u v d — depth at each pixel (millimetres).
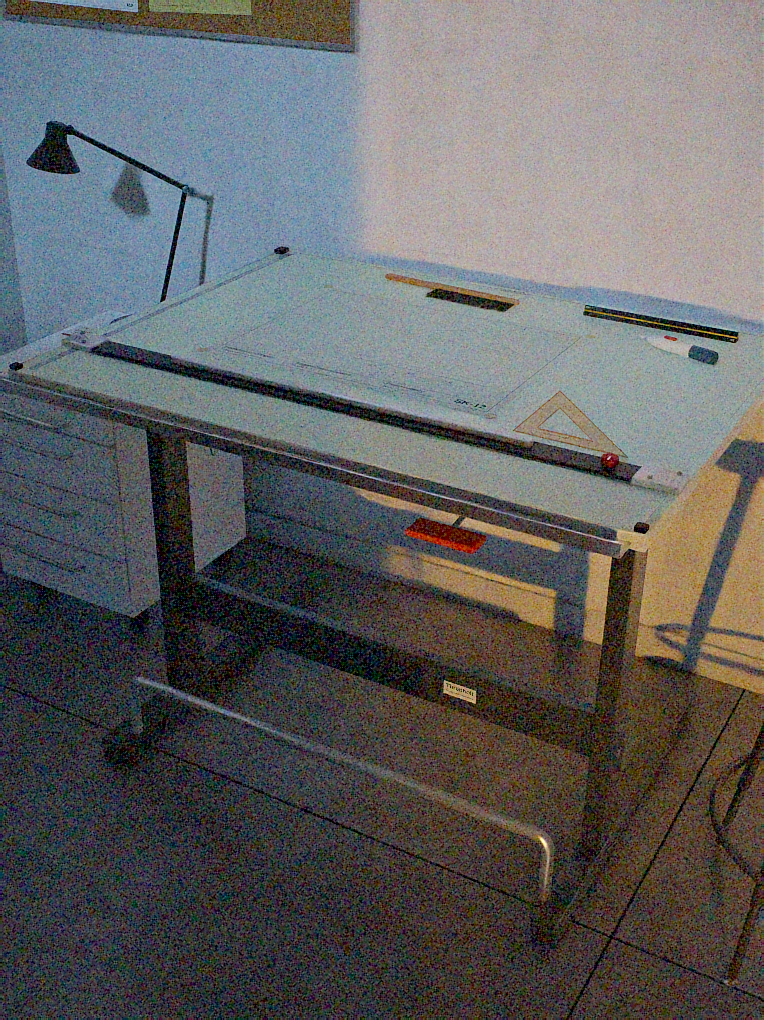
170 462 2573
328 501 3382
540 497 1852
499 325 2513
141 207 3295
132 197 3296
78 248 3469
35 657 3040
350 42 2776
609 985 2177
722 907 2340
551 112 2628
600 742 2272
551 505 1830
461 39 2663
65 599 3274
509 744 2760
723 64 2416
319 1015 2117
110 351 2346
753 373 2297
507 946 2253
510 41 2610
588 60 2544
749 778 2355
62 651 3064
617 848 2476
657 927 2295
